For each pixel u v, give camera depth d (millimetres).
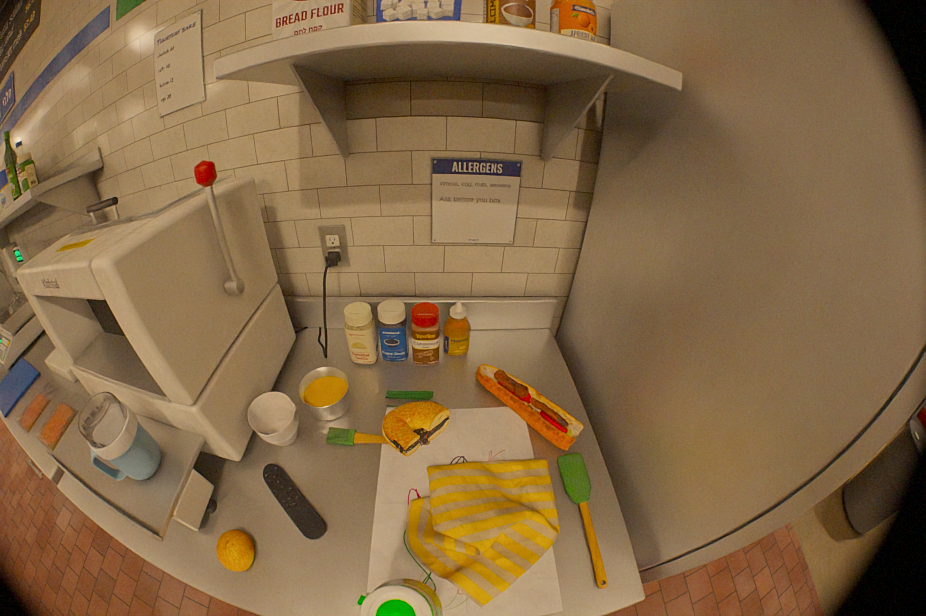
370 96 538
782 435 143
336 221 689
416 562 337
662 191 378
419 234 709
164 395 334
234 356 465
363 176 632
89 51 320
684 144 308
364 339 657
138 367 371
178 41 400
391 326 651
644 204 430
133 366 370
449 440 536
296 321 810
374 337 687
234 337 470
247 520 359
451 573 314
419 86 528
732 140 218
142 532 264
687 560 209
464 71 449
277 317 643
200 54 434
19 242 621
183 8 355
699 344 304
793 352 151
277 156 597
